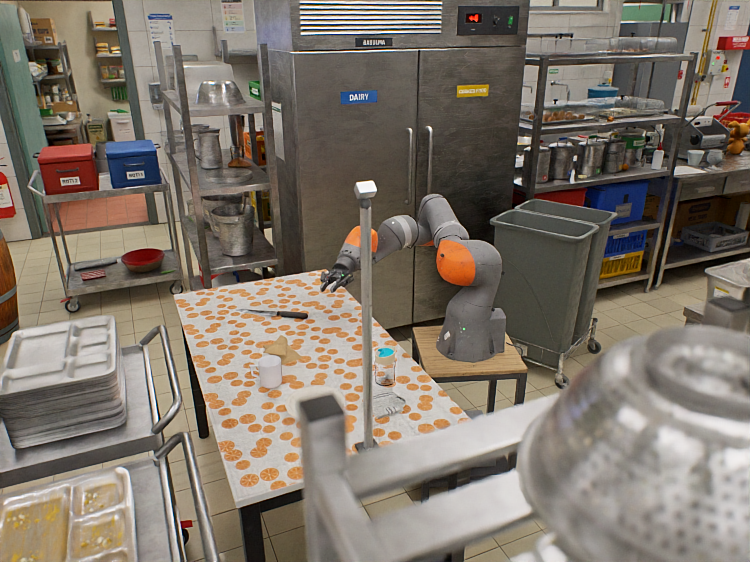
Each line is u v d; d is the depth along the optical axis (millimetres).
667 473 426
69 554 1084
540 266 3024
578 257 2931
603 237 3161
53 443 1486
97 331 1702
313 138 2939
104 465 2667
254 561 1556
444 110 3170
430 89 3092
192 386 2706
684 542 414
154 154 3967
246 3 5524
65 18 8168
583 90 7432
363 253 1363
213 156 3440
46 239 5547
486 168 3418
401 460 565
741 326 732
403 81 3016
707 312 745
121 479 1272
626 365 499
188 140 2893
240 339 2194
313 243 3156
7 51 5172
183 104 2822
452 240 2182
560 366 3150
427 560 473
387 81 2982
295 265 3387
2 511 1202
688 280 4544
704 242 4618
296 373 1975
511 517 499
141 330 3859
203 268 3167
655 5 7882
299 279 2712
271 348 2065
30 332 1678
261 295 2553
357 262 2226
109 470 1289
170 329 3868
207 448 2770
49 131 7440
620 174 3857
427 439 594
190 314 2389
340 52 2833
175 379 1591
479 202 3488
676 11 7648
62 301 4039
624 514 438
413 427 1704
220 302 2491
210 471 2626
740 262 2201
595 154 3738
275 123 3256
